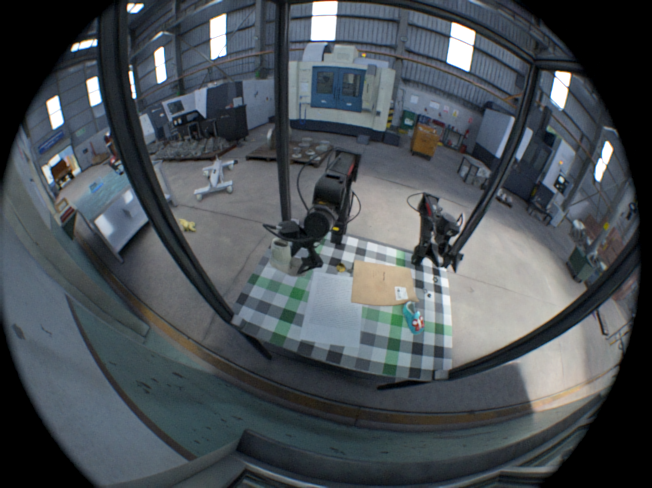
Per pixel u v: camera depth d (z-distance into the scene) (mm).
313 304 721
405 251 932
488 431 474
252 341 835
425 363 562
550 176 2718
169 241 306
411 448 396
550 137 2237
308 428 561
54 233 375
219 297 526
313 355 592
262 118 5627
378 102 3779
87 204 1286
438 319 680
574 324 115
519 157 3223
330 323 673
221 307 547
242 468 166
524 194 3876
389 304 714
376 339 634
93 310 648
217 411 349
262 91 4901
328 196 454
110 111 106
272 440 256
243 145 4154
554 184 2695
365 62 3352
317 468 215
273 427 425
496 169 460
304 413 993
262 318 670
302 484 169
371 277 810
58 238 418
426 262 885
